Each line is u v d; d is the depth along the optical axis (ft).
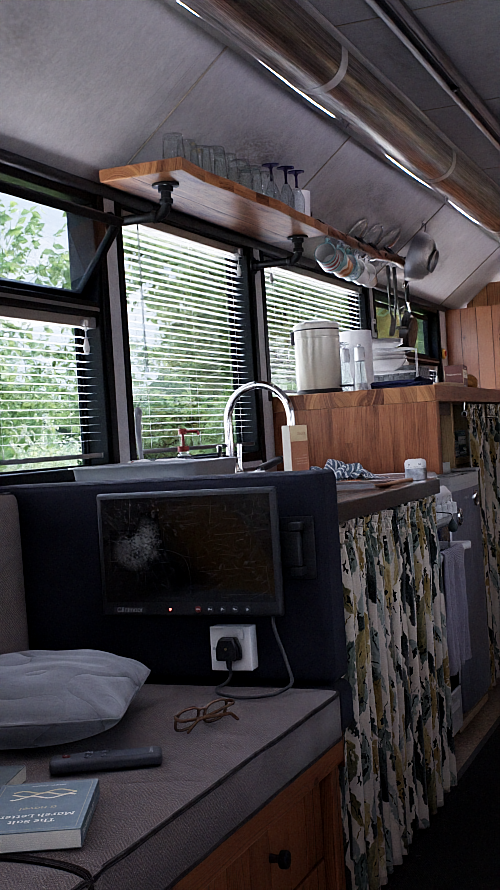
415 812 9.521
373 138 12.205
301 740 6.415
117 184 9.736
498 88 11.921
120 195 10.155
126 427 10.120
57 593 7.928
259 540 7.096
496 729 12.865
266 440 13.171
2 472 8.703
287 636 7.284
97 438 9.872
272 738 6.068
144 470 8.396
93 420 9.882
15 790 5.021
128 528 7.446
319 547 7.187
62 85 8.477
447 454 14.421
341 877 7.447
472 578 13.425
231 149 11.063
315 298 15.276
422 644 10.041
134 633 7.706
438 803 10.232
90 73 8.595
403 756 9.355
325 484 7.232
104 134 9.363
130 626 7.717
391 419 12.850
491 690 14.816
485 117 12.868
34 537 7.986
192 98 9.852
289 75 9.892
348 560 8.203
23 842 4.470
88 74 8.588
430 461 12.694
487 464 15.047
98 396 9.856
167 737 6.108
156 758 5.518
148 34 8.707
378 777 8.572
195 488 7.501
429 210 16.729
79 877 4.295
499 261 22.182
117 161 9.823
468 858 9.122
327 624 7.191
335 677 7.215
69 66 8.358
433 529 10.615
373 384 13.393
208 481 7.471
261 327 13.223
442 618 10.765
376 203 14.982
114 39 8.471
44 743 5.873
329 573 7.213
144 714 6.666
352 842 8.017
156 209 9.844
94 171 9.699
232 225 11.936
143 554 7.409
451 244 18.942
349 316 16.766
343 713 7.233
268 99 10.786
